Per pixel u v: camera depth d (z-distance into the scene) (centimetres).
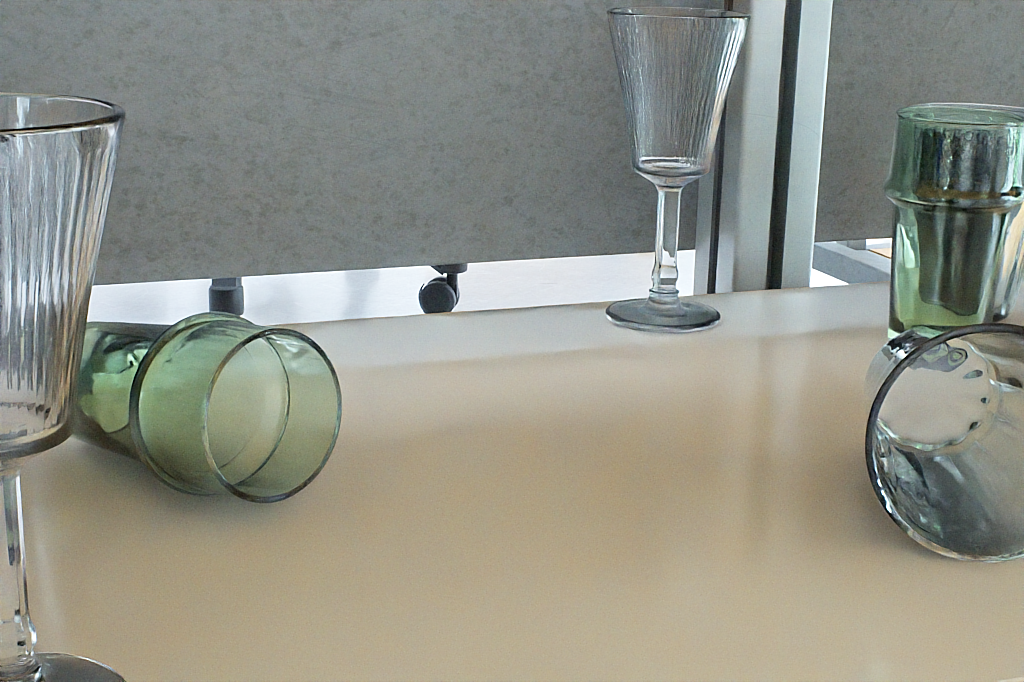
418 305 211.4
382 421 70.8
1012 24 113.6
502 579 54.4
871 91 110.9
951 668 48.7
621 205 106.5
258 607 51.8
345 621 51.0
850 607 52.9
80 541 56.8
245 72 95.1
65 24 90.7
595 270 234.3
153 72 93.2
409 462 65.6
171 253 96.5
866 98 111.0
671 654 49.2
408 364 79.6
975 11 112.2
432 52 98.9
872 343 85.5
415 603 52.4
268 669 47.7
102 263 95.2
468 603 52.5
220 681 46.9
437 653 48.9
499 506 61.0
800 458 67.2
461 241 103.1
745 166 97.9
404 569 55.1
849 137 111.3
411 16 97.8
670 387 76.8
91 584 53.3
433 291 203.4
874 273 161.7
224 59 94.4
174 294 214.3
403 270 231.4
